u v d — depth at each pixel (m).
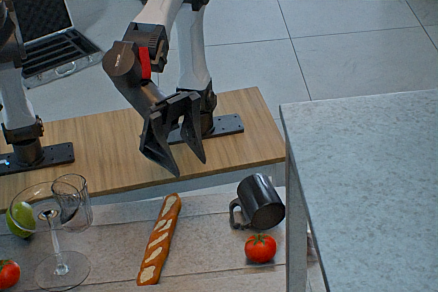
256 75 3.395
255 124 1.781
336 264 0.650
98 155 1.719
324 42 3.596
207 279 1.233
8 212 1.388
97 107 3.260
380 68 3.382
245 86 3.327
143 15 1.359
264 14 3.858
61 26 3.716
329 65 3.427
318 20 3.775
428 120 0.810
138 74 1.257
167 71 3.465
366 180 0.736
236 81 3.364
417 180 0.732
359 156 0.767
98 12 3.982
